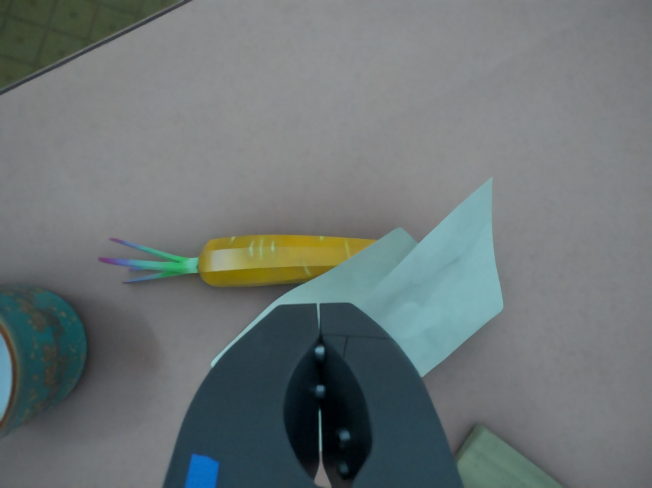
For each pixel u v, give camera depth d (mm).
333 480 153
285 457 86
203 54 253
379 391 102
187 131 251
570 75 263
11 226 244
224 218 249
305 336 126
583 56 264
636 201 261
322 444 157
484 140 259
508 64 260
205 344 246
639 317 258
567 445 253
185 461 86
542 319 256
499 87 260
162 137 250
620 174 262
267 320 137
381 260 217
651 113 264
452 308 215
